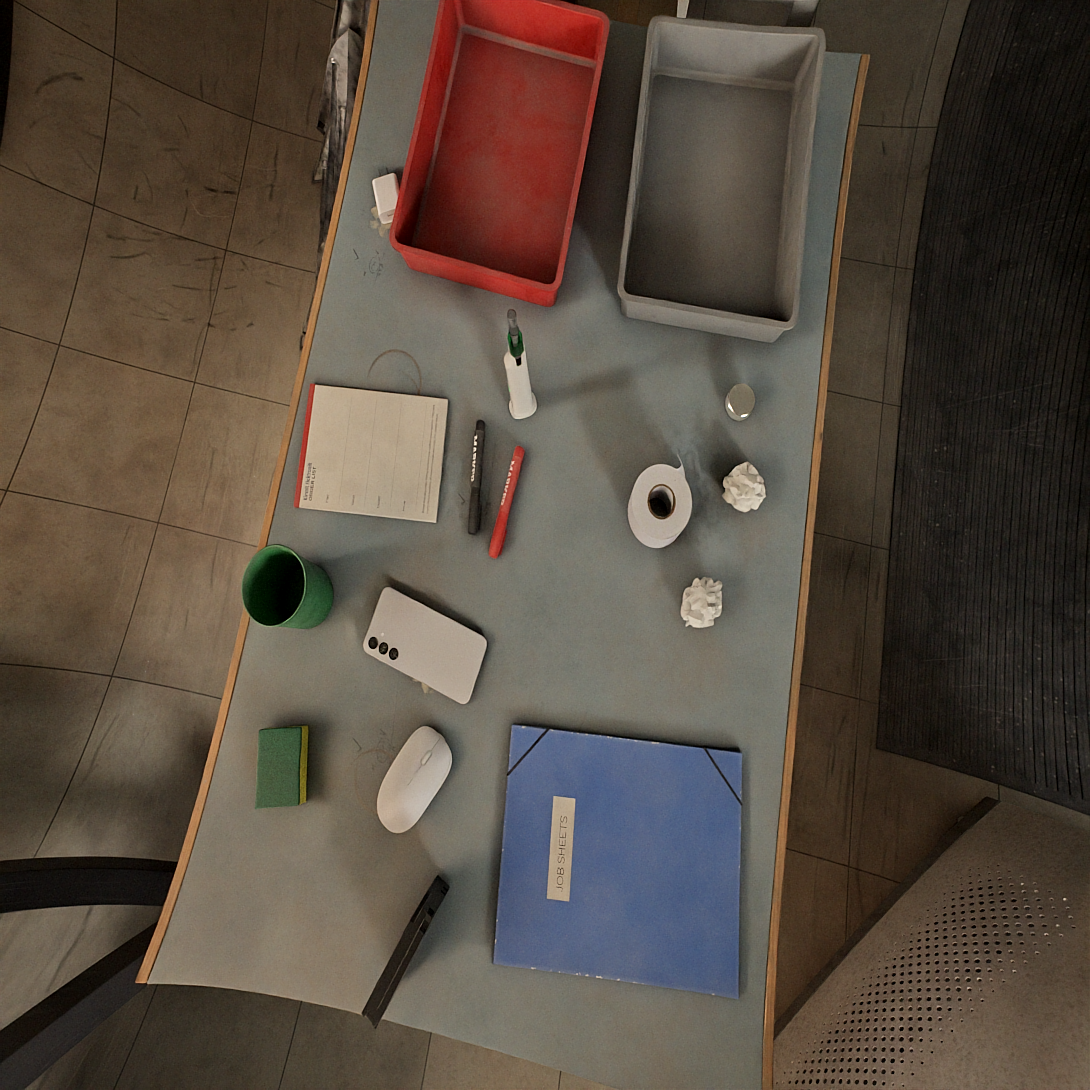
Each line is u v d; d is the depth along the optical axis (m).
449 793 0.786
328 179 1.382
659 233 0.897
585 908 0.756
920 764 1.513
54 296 1.720
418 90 0.940
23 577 1.611
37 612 1.598
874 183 1.747
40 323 1.709
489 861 0.774
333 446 0.852
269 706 0.806
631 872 0.762
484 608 0.821
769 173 0.909
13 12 1.819
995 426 1.633
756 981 0.750
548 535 0.835
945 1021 1.095
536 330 0.880
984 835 1.326
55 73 1.804
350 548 0.836
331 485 0.844
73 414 1.674
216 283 1.729
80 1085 1.453
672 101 0.929
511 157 0.919
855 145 1.765
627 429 0.856
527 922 0.755
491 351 0.876
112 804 1.527
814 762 1.516
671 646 0.810
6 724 1.561
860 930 1.353
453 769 0.791
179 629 1.586
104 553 1.618
